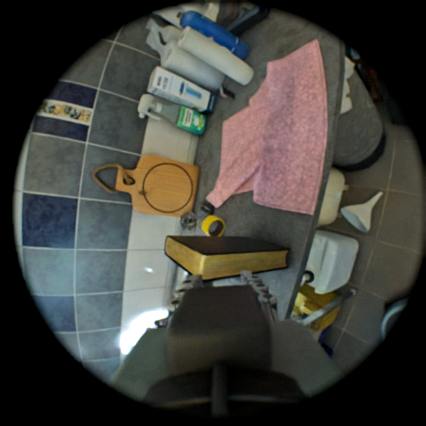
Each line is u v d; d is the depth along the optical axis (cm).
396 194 88.5
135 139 68.6
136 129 68.0
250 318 5.3
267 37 52.4
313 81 38.7
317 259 91.9
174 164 73.9
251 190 52.7
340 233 112.3
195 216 76.7
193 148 83.3
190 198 79.3
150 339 7.4
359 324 94.9
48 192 55.2
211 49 46.9
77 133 57.0
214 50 47.4
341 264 86.0
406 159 84.3
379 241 93.8
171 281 90.6
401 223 85.3
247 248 34.8
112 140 64.1
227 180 59.1
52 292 60.3
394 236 87.7
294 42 43.8
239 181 53.6
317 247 90.6
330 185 97.3
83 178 61.1
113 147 64.8
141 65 63.3
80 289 66.6
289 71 44.3
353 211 92.8
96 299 71.0
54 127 52.2
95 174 62.4
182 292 16.2
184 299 7.0
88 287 68.4
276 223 44.6
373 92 98.2
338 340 102.9
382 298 87.8
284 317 39.9
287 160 43.2
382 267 90.7
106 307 74.0
